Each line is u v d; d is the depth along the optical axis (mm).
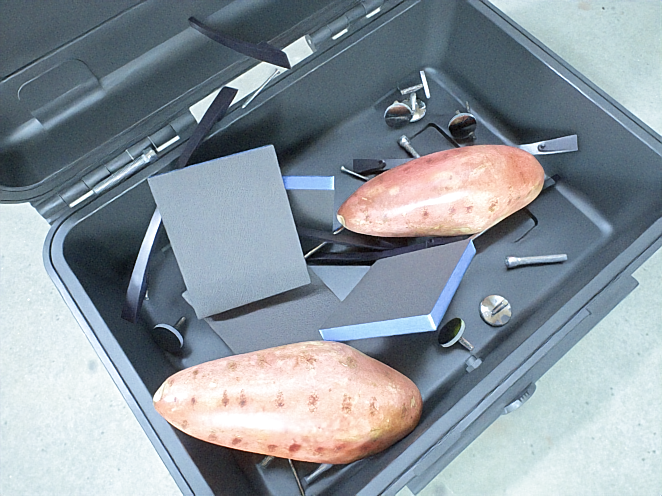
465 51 511
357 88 511
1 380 455
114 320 381
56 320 475
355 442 341
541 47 445
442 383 439
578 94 430
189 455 324
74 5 349
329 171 524
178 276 483
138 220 436
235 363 338
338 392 335
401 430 357
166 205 366
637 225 442
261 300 419
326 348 357
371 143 536
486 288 472
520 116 503
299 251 403
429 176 426
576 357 452
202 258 383
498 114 528
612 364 449
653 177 419
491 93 518
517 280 474
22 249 504
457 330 427
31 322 475
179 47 414
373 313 364
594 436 426
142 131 398
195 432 324
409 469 318
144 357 384
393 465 318
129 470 424
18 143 382
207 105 567
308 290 428
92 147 381
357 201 443
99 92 396
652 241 376
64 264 376
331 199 420
